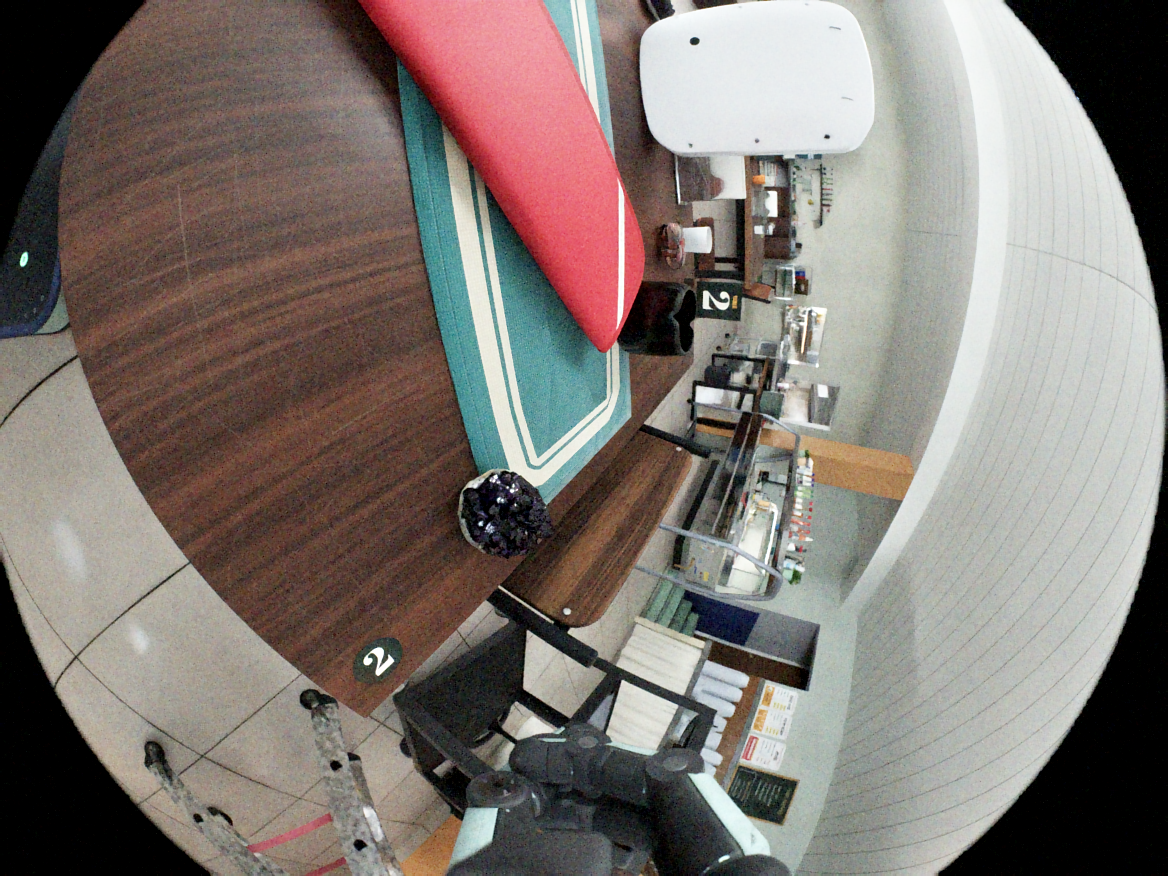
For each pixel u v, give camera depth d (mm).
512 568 328
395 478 207
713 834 53
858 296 4730
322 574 168
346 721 856
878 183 3743
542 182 222
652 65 347
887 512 3118
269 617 139
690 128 369
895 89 2793
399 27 113
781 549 2036
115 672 243
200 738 398
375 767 944
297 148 117
